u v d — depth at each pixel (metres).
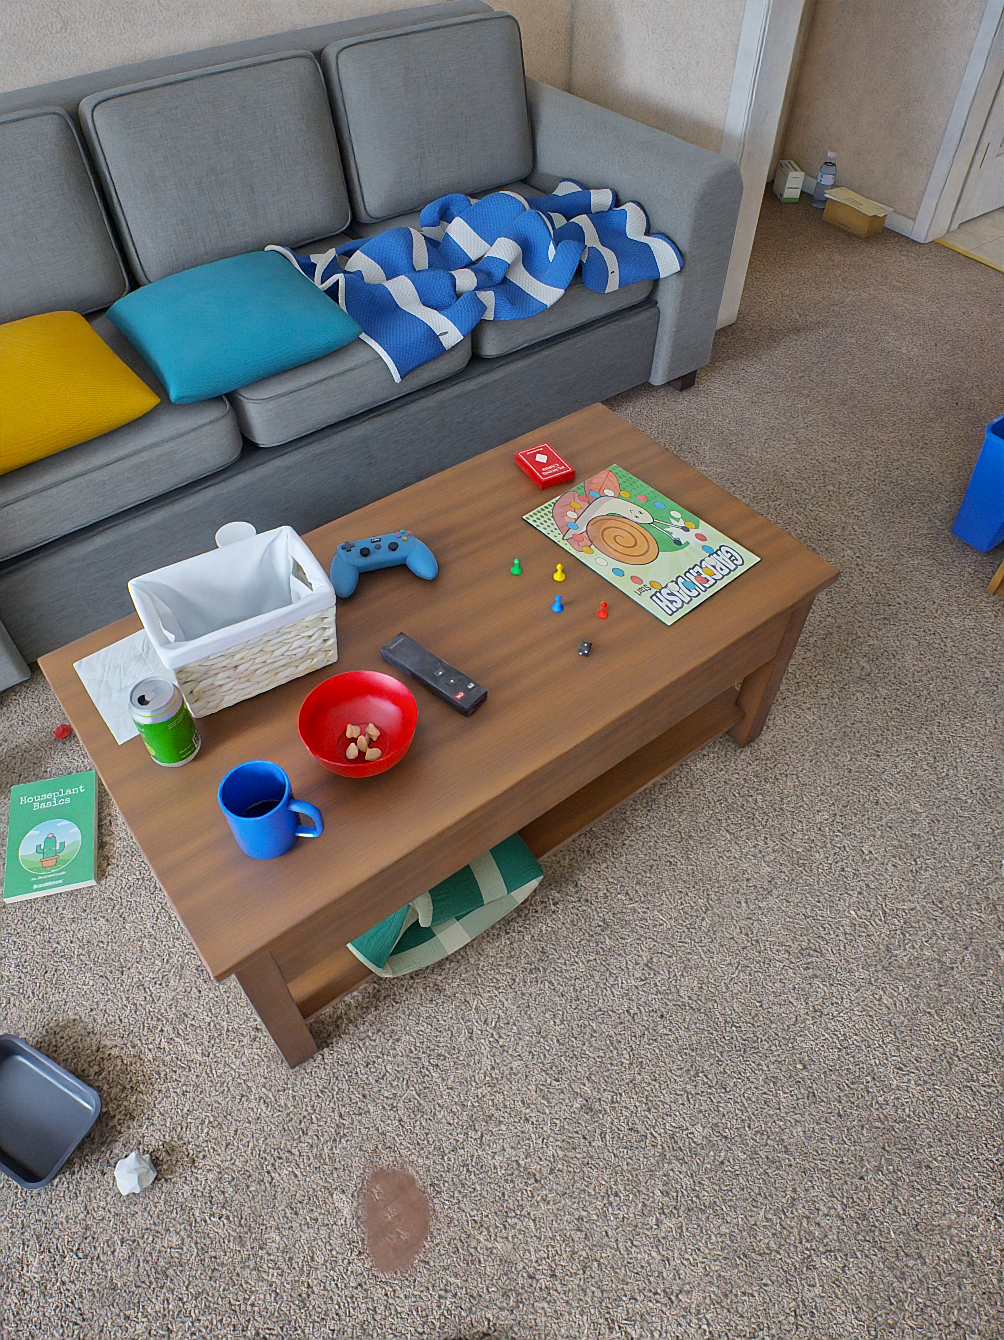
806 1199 1.209
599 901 1.503
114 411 1.552
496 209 1.999
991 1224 1.184
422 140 2.085
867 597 1.976
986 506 1.992
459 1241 1.177
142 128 1.735
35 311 1.785
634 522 1.446
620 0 2.367
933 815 1.613
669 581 1.359
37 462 1.559
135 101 1.722
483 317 1.923
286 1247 1.169
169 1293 1.130
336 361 1.782
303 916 1.010
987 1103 1.289
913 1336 1.100
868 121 3.112
